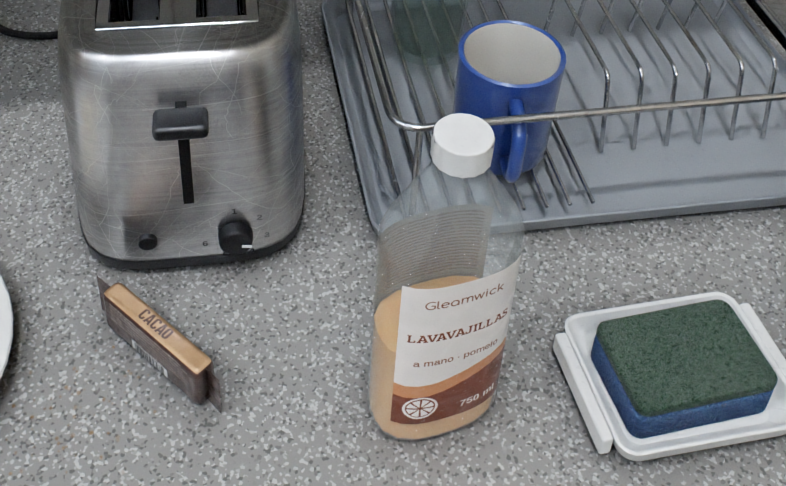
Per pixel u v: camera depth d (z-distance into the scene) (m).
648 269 0.758
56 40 0.947
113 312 0.682
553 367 0.689
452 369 0.604
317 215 0.787
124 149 0.667
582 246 0.772
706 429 0.655
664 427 0.643
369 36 0.782
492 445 0.644
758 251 0.775
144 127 0.658
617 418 0.658
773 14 0.886
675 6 1.014
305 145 0.848
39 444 0.636
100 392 0.665
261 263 0.749
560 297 0.735
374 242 0.768
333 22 0.974
